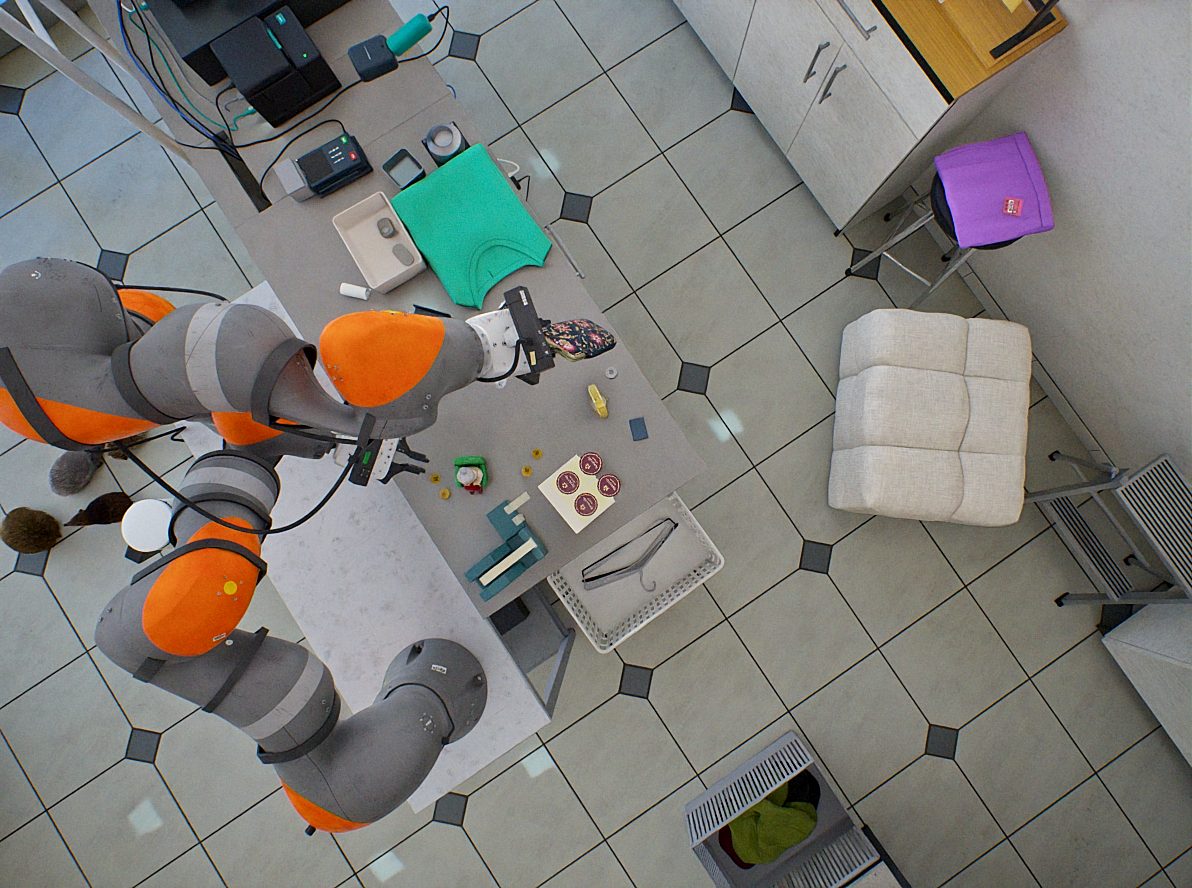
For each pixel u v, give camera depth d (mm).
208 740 2239
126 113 1443
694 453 1403
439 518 1390
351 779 989
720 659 2267
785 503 2311
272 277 1431
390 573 1452
